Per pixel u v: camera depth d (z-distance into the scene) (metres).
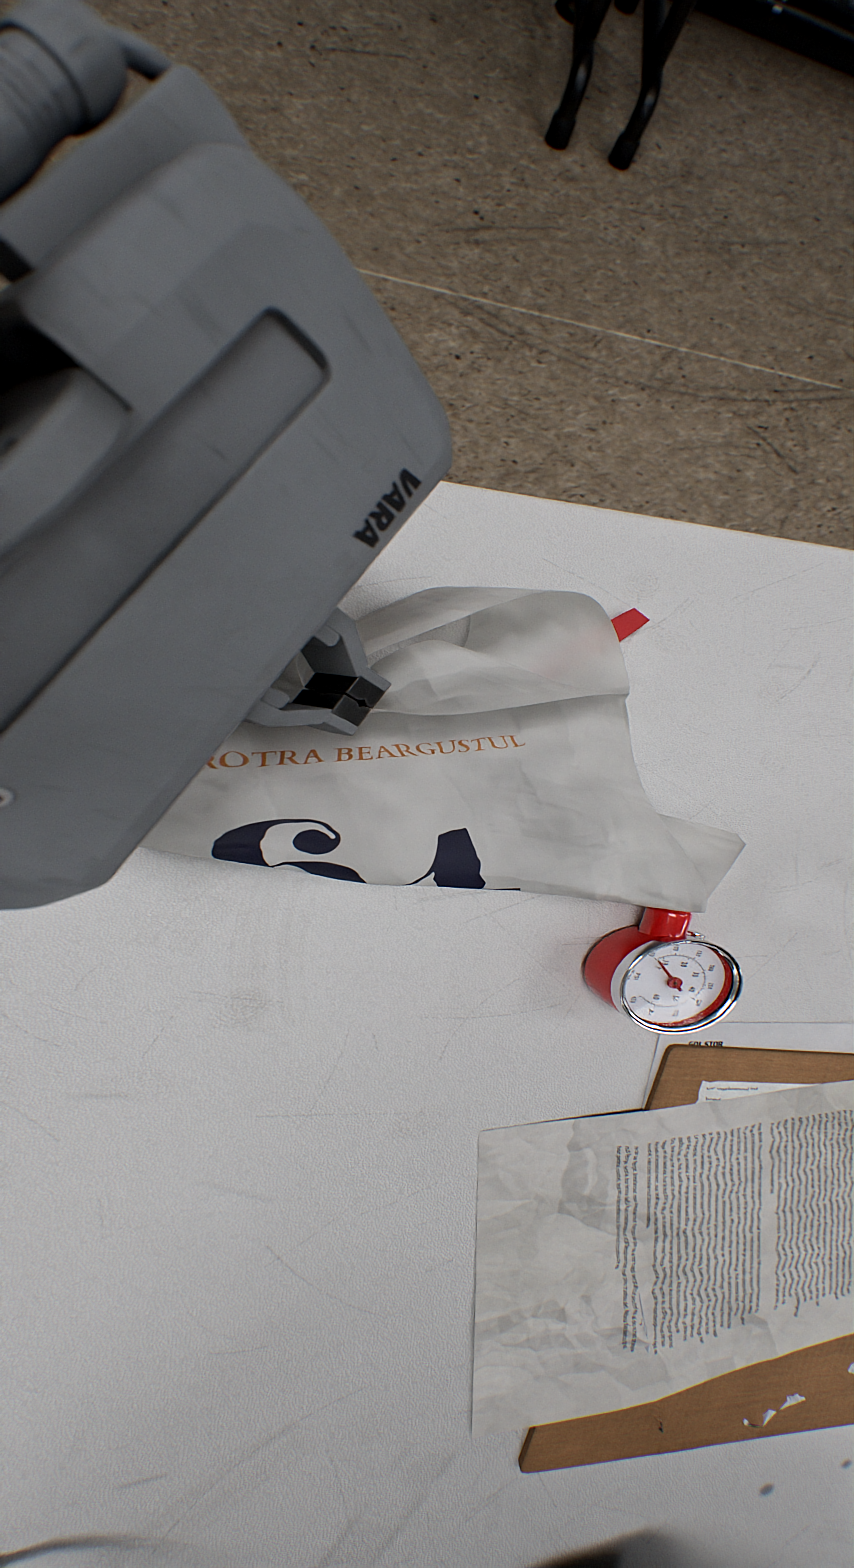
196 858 0.206
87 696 0.091
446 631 0.231
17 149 0.067
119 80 0.071
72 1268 0.195
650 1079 0.251
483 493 0.236
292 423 0.097
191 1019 0.205
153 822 0.113
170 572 0.092
